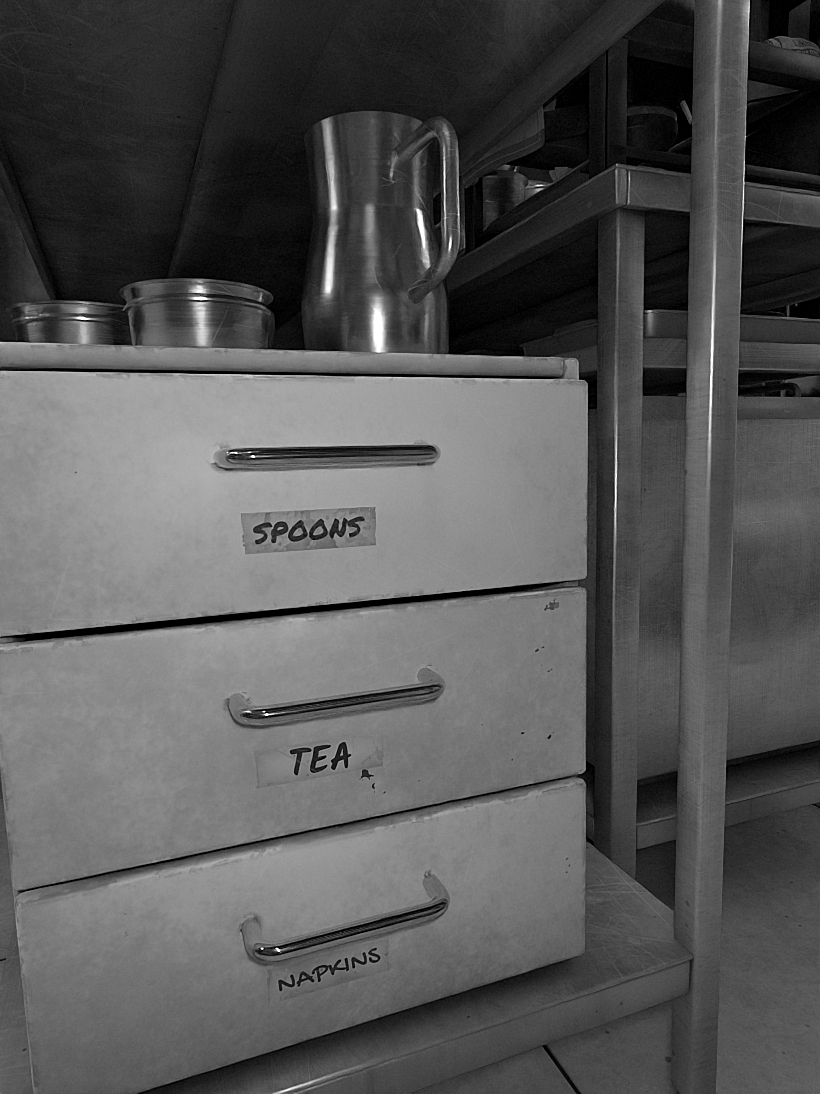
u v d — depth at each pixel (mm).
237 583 394
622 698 740
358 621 422
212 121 691
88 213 992
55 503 358
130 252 1181
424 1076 451
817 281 1045
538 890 489
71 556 363
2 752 363
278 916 424
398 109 718
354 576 418
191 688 392
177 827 397
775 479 834
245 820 411
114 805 384
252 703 405
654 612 793
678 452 781
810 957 765
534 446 451
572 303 1153
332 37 592
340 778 428
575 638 477
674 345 720
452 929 468
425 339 488
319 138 479
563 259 962
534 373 461
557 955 501
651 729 809
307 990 435
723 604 493
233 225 995
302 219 1040
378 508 419
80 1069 393
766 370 771
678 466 783
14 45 592
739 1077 621
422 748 446
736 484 814
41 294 1829
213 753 400
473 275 923
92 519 365
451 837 460
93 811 381
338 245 477
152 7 547
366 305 472
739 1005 701
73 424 357
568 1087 616
